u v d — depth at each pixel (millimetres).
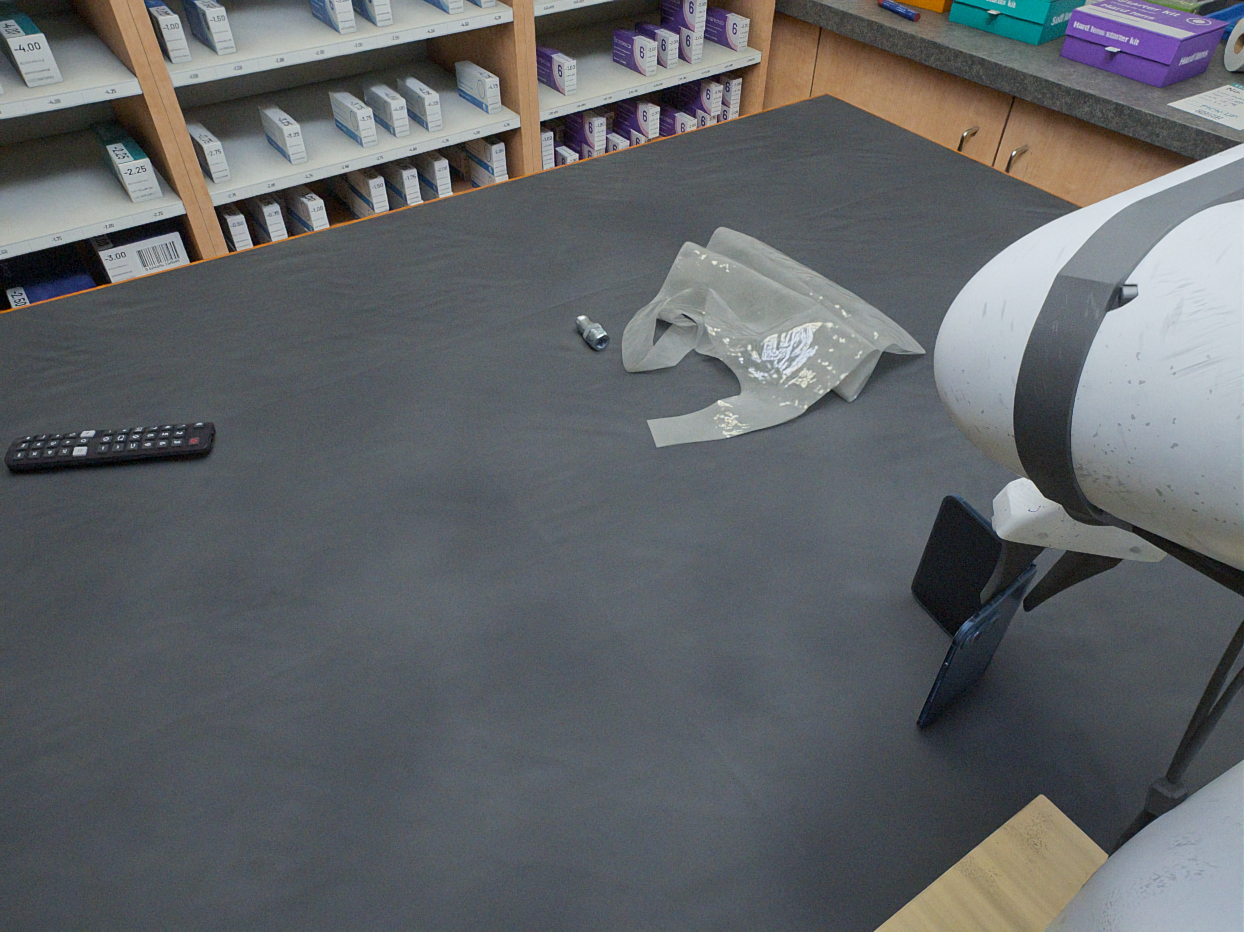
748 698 659
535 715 646
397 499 807
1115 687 671
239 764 616
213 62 1155
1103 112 1273
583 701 655
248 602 719
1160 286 253
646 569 749
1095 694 666
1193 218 264
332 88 1528
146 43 1092
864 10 1553
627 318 1029
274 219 1335
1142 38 1279
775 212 1226
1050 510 496
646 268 1112
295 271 1095
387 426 882
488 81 1422
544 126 1720
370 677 668
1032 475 302
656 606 720
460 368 954
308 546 764
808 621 711
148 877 561
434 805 596
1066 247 282
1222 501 241
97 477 823
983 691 666
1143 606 728
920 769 619
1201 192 277
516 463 844
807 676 673
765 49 1692
